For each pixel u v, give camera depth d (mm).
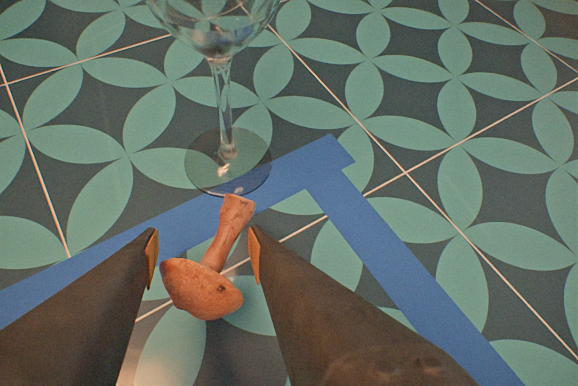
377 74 314
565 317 216
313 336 81
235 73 303
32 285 204
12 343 70
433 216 245
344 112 289
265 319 204
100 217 228
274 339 199
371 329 79
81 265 212
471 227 243
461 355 201
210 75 300
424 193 254
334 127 280
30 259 212
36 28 315
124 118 271
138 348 192
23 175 240
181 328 198
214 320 202
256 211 238
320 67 314
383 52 330
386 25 351
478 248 235
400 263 226
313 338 81
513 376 197
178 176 248
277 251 133
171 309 203
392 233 236
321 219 238
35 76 286
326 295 96
